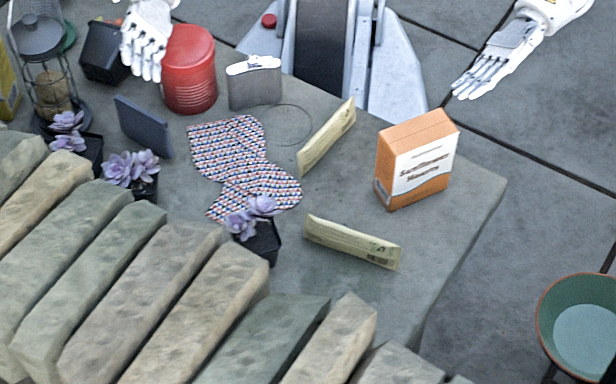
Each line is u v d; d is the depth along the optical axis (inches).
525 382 87.85
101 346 43.47
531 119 105.93
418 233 60.46
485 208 61.64
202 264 47.00
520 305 92.47
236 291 45.03
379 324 56.73
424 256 59.48
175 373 42.88
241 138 64.50
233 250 46.71
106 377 43.12
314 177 62.93
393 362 43.47
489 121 105.73
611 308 65.11
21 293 45.54
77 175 49.82
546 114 106.36
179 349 43.60
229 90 64.43
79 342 43.71
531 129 105.11
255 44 91.60
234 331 44.54
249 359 43.32
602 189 100.81
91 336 43.81
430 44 112.43
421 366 43.61
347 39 78.66
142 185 59.43
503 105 107.08
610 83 109.08
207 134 64.83
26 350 44.25
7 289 45.53
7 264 46.14
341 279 58.48
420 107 87.20
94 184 49.35
